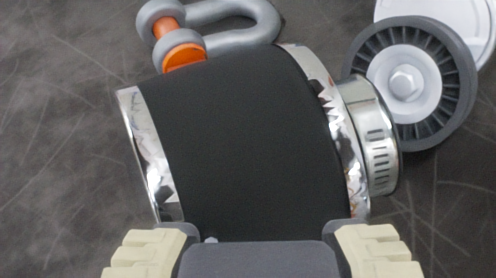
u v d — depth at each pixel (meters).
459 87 0.288
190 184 0.215
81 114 0.360
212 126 0.221
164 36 0.349
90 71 0.380
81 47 0.395
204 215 0.216
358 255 0.173
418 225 0.296
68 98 0.368
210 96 0.228
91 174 0.333
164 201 0.212
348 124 0.227
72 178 0.333
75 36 0.402
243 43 0.362
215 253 0.099
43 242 0.310
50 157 0.343
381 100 0.254
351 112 0.252
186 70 0.244
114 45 0.392
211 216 0.216
